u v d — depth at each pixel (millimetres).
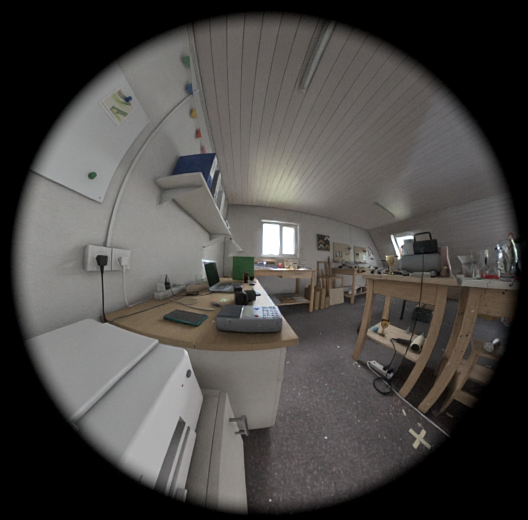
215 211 795
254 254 2478
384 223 2414
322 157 1008
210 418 86
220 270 2109
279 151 1015
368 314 647
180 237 709
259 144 917
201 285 879
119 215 212
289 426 239
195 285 855
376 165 827
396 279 451
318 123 573
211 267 843
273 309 346
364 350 718
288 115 543
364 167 946
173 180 381
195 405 89
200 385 200
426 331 512
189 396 88
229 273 2370
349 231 3051
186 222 770
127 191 218
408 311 1114
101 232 152
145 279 384
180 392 76
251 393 227
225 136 768
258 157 1123
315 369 653
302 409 335
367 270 2215
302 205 2378
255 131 740
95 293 131
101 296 152
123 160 144
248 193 1994
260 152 1040
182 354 122
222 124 616
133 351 78
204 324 289
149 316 249
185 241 790
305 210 2609
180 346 191
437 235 1087
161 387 57
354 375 489
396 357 464
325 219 2866
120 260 217
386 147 523
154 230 432
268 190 1896
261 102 425
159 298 409
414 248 362
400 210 1536
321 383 505
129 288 283
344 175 1224
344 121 468
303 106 431
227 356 222
